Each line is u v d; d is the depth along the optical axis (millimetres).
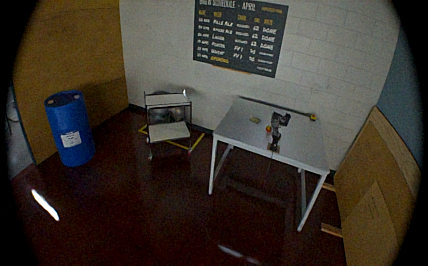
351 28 2288
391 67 2204
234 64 3096
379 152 2041
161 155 3190
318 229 2327
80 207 2216
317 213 2531
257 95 3173
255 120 2519
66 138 2500
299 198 2729
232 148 3497
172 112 4019
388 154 1860
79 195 2352
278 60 2815
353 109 2670
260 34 2766
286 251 2075
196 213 2375
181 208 2410
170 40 3376
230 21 2851
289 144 2145
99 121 3719
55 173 2576
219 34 2994
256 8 2642
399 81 1970
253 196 2686
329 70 2606
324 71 2639
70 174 2609
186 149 3388
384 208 1647
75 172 2655
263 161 3338
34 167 2589
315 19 2425
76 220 2069
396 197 1532
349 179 2546
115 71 3823
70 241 1860
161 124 3350
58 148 2572
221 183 2823
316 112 2911
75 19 2727
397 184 1575
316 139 2297
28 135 2416
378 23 2116
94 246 1875
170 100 2945
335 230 2278
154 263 1843
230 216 2390
